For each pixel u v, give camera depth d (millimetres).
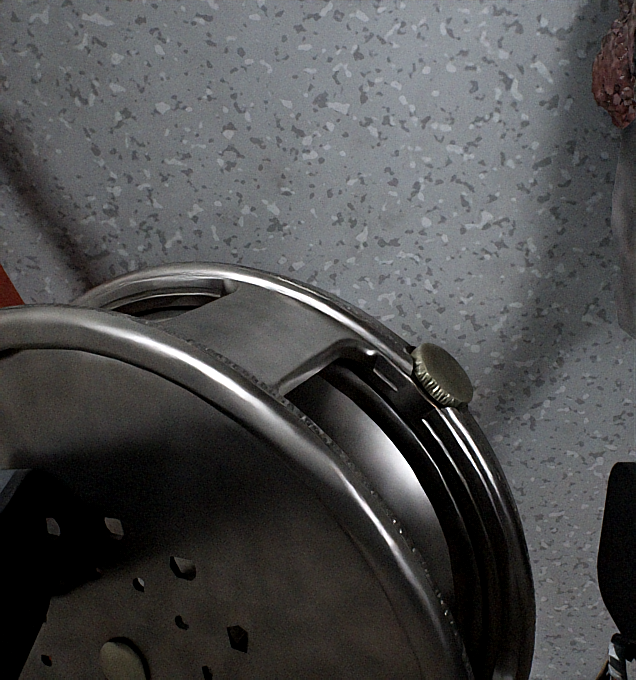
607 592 111
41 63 184
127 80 184
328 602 90
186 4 174
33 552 104
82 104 188
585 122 180
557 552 251
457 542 113
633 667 276
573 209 191
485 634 116
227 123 188
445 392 108
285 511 89
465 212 194
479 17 170
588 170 186
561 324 208
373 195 194
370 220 197
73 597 110
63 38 181
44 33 180
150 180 197
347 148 188
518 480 237
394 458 114
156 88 185
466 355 215
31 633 103
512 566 110
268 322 103
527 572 110
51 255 210
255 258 206
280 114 185
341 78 180
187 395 91
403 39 174
